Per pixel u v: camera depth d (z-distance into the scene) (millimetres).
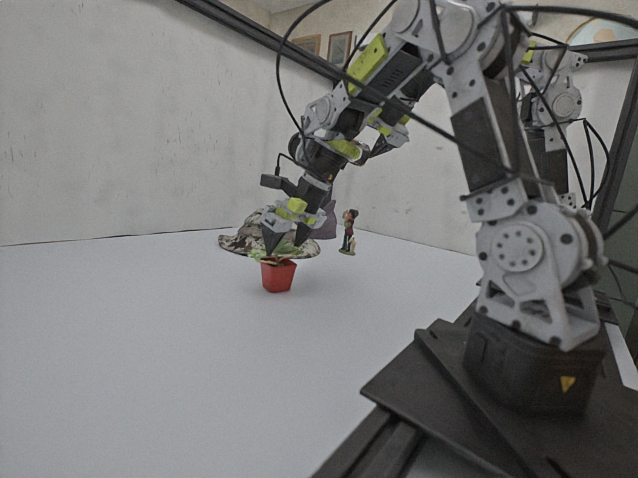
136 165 861
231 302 543
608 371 386
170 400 312
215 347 408
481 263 310
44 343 375
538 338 264
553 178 609
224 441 273
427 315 586
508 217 289
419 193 1264
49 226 743
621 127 861
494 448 242
